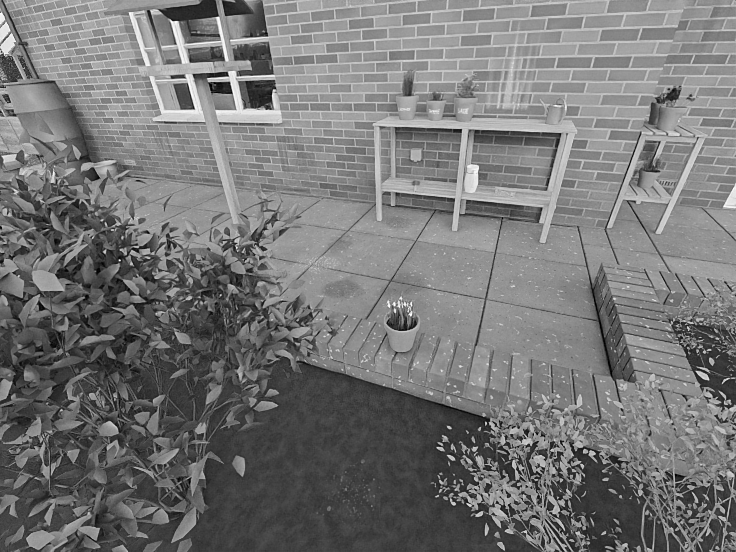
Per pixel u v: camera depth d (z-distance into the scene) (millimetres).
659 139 2314
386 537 1028
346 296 2071
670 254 2346
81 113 4361
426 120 2613
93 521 503
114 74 3809
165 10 1681
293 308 838
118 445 571
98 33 3595
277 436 1312
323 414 1392
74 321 556
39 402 517
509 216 2968
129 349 574
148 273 698
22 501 1129
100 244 623
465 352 1409
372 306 1979
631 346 1401
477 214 3042
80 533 477
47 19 3758
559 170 2254
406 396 1441
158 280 743
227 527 1055
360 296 2066
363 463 1216
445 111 2721
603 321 1750
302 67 2968
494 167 2803
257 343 575
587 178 2585
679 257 2321
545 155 2613
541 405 1201
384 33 2592
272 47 2974
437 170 2997
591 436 1188
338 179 3426
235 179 3946
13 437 452
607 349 1620
